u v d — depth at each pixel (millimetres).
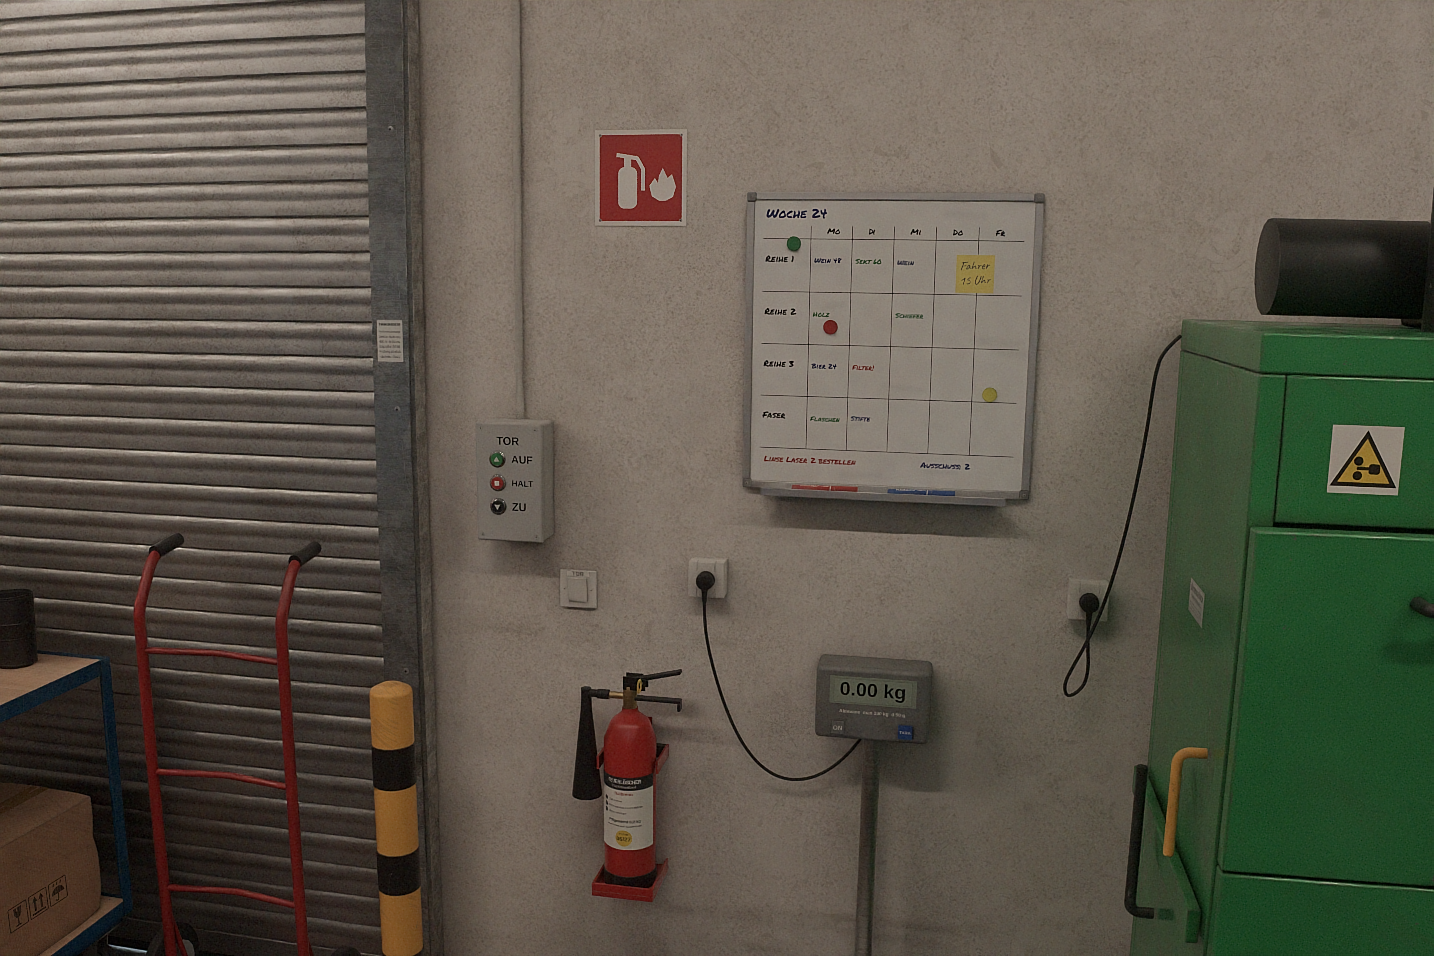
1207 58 2277
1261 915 1802
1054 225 2381
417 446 2644
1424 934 1759
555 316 2607
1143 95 2310
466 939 2905
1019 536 2494
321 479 2718
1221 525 1909
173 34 2614
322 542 2744
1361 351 1684
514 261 2584
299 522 2750
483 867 2862
